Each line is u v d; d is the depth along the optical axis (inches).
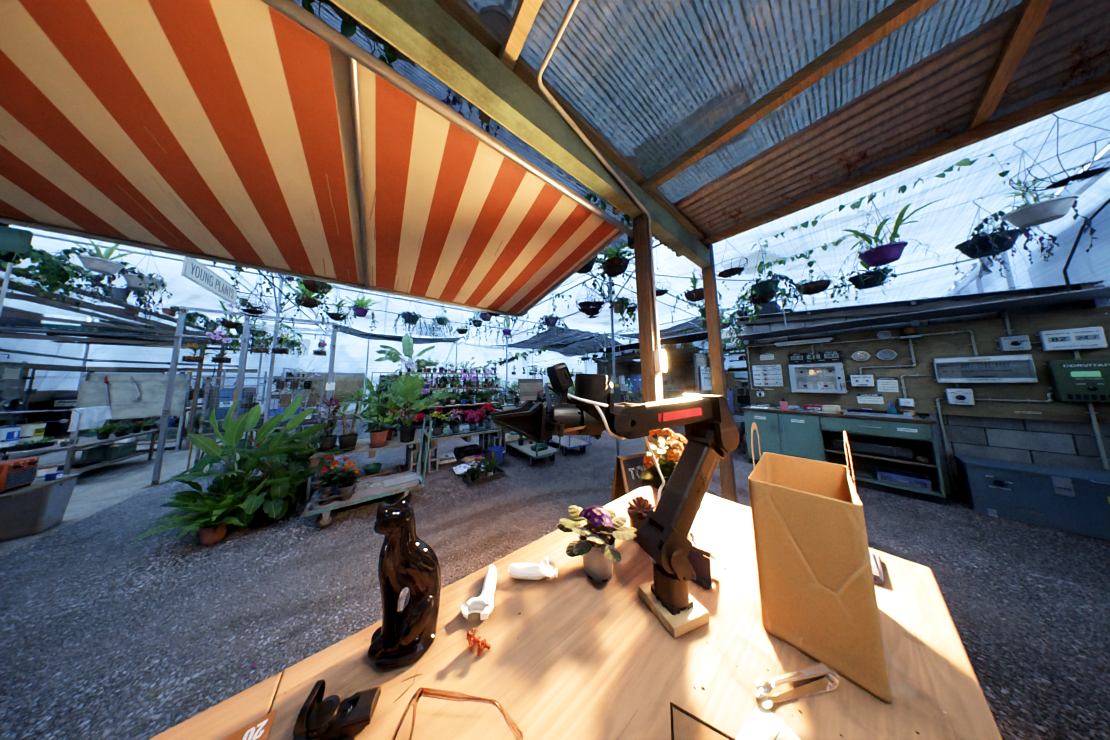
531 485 117.48
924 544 72.94
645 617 16.83
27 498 81.39
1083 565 64.33
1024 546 71.83
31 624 51.28
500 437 160.86
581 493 108.62
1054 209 60.39
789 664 13.97
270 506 82.84
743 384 364.90
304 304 136.47
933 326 108.46
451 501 102.50
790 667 13.83
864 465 121.33
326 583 61.05
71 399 197.04
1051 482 80.55
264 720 11.84
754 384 158.79
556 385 16.34
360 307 153.54
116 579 62.74
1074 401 84.13
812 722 11.60
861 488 110.76
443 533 80.81
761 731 11.29
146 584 61.12
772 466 22.65
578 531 19.74
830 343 132.61
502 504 99.30
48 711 37.52
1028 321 92.54
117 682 41.03
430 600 15.17
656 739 11.11
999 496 87.11
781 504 15.60
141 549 74.32
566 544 24.45
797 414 129.12
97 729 35.41
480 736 11.26
